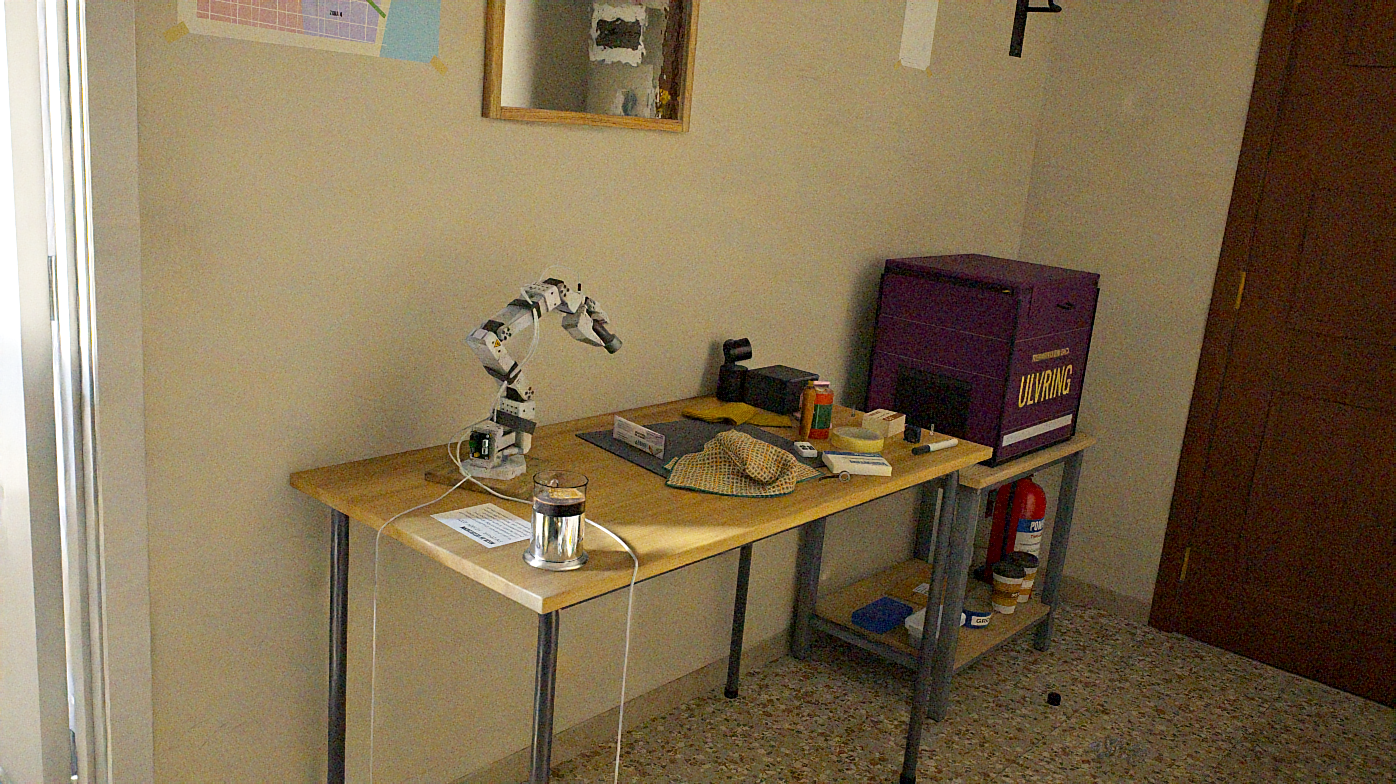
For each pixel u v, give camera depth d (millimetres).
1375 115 2906
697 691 2781
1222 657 3272
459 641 2168
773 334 2702
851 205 2827
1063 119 3429
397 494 1757
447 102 1882
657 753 2525
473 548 1577
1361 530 3043
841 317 2904
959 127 3134
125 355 1572
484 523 1670
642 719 2640
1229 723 2893
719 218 2462
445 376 2004
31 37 1503
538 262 2106
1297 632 3178
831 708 2788
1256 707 2991
